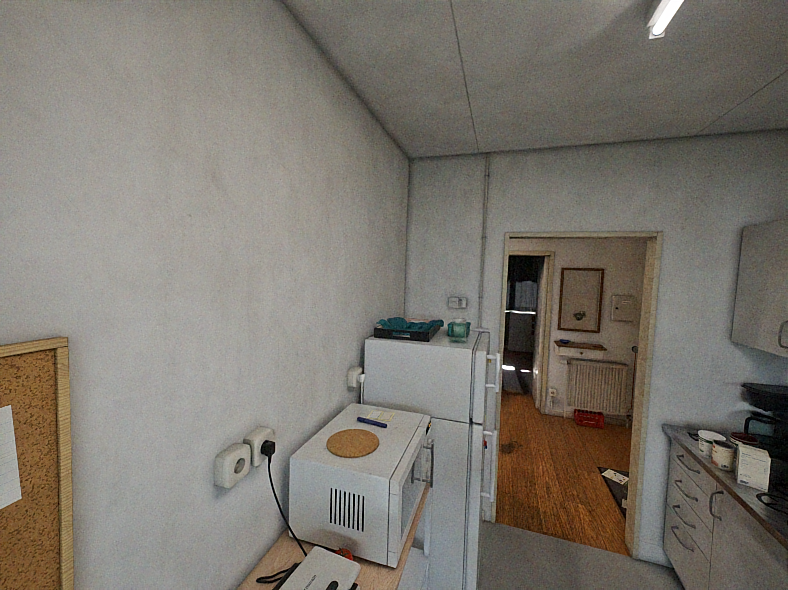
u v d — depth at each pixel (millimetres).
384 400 1694
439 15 1086
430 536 1666
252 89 949
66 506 574
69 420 570
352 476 1070
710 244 1988
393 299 2280
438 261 2461
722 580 1600
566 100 1593
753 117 1737
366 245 1784
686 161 1997
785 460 1750
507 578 2021
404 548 1136
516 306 7721
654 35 1044
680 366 2067
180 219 758
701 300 2016
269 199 1036
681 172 2007
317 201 1299
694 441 1904
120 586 683
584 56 1272
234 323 925
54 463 560
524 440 3648
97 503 633
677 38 1172
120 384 658
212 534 895
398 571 1051
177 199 749
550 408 4325
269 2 1001
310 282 1280
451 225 2417
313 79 1236
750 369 1971
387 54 1287
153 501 735
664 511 2141
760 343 1756
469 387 1564
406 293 2547
